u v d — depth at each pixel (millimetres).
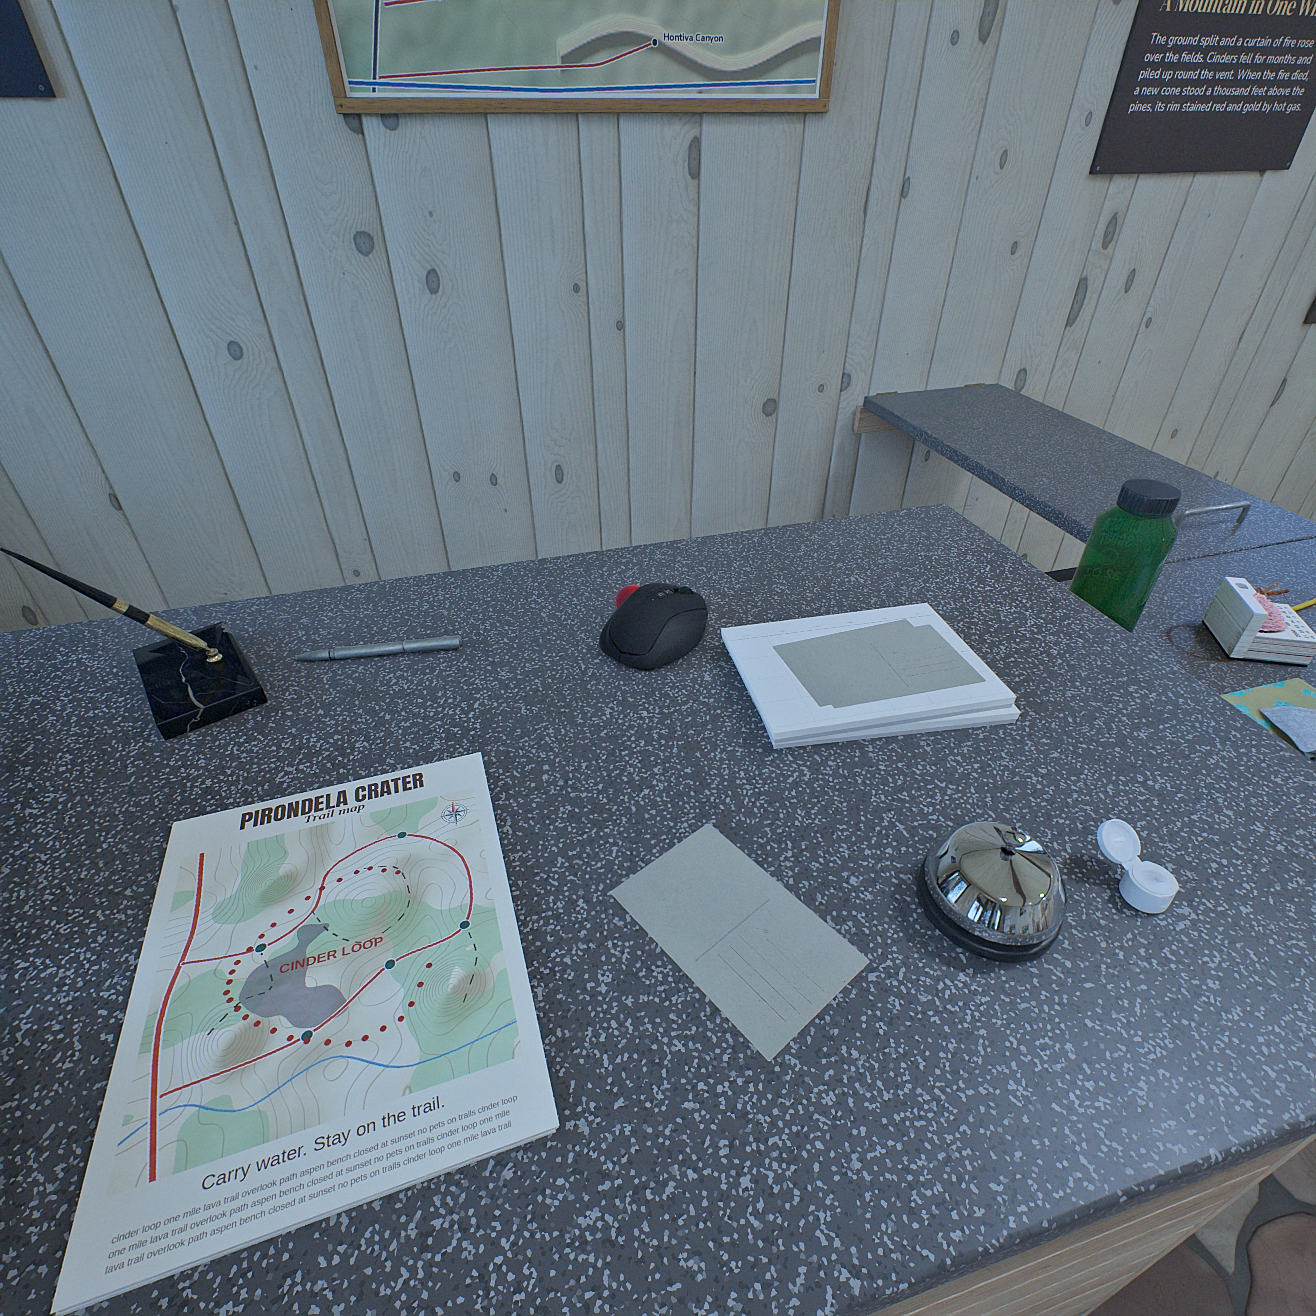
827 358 1796
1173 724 605
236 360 1454
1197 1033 401
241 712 622
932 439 1614
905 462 2035
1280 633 921
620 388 1698
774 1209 337
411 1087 374
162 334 1396
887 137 1549
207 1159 349
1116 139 1672
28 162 1211
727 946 443
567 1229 331
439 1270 319
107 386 1420
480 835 506
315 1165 347
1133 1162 351
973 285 1792
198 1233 326
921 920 458
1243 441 2349
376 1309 309
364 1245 327
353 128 1301
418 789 541
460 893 468
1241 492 1364
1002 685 611
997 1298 652
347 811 524
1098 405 2107
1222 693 888
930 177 1620
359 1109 366
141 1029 399
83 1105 374
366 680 657
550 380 1644
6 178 1215
